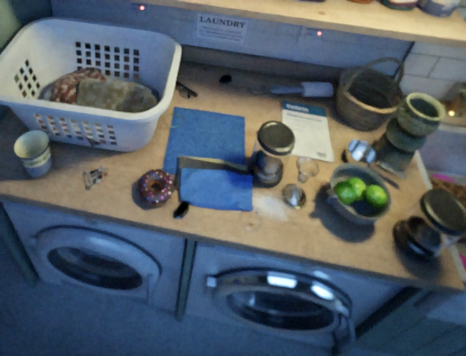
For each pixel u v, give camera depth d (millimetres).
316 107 1262
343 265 882
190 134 1151
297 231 937
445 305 963
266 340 1467
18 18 1185
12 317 1484
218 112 1231
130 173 1040
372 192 919
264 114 1234
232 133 1162
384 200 911
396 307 1060
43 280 1566
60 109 916
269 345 1455
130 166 1058
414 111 952
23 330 1453
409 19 960
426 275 871
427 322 1136
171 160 1076
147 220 940
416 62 1252
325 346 1438
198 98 1276
